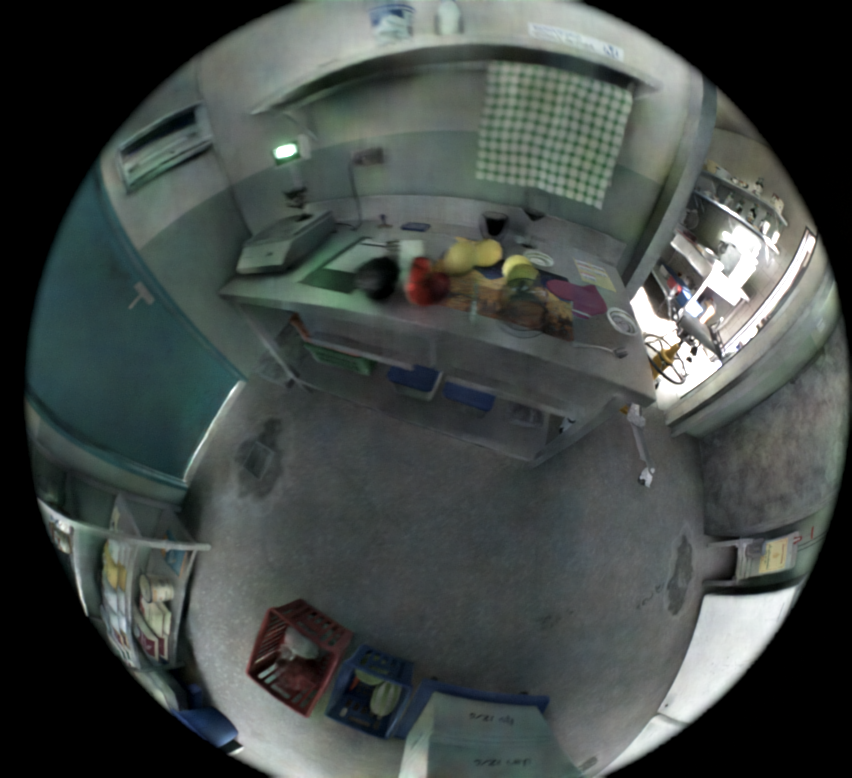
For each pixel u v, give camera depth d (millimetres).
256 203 829
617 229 538
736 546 601
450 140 494
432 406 1087
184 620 495
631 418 943
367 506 1035
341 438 1216
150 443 749
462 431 1022
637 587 716
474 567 885
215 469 1081
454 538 959
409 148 545
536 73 173
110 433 465
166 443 869
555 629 684
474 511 1021
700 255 1127
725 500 664
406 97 377
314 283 553
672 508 904
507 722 295
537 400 528
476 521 997
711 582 520
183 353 917
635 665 441
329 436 1221
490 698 431
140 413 673
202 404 1132
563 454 1145
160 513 743
